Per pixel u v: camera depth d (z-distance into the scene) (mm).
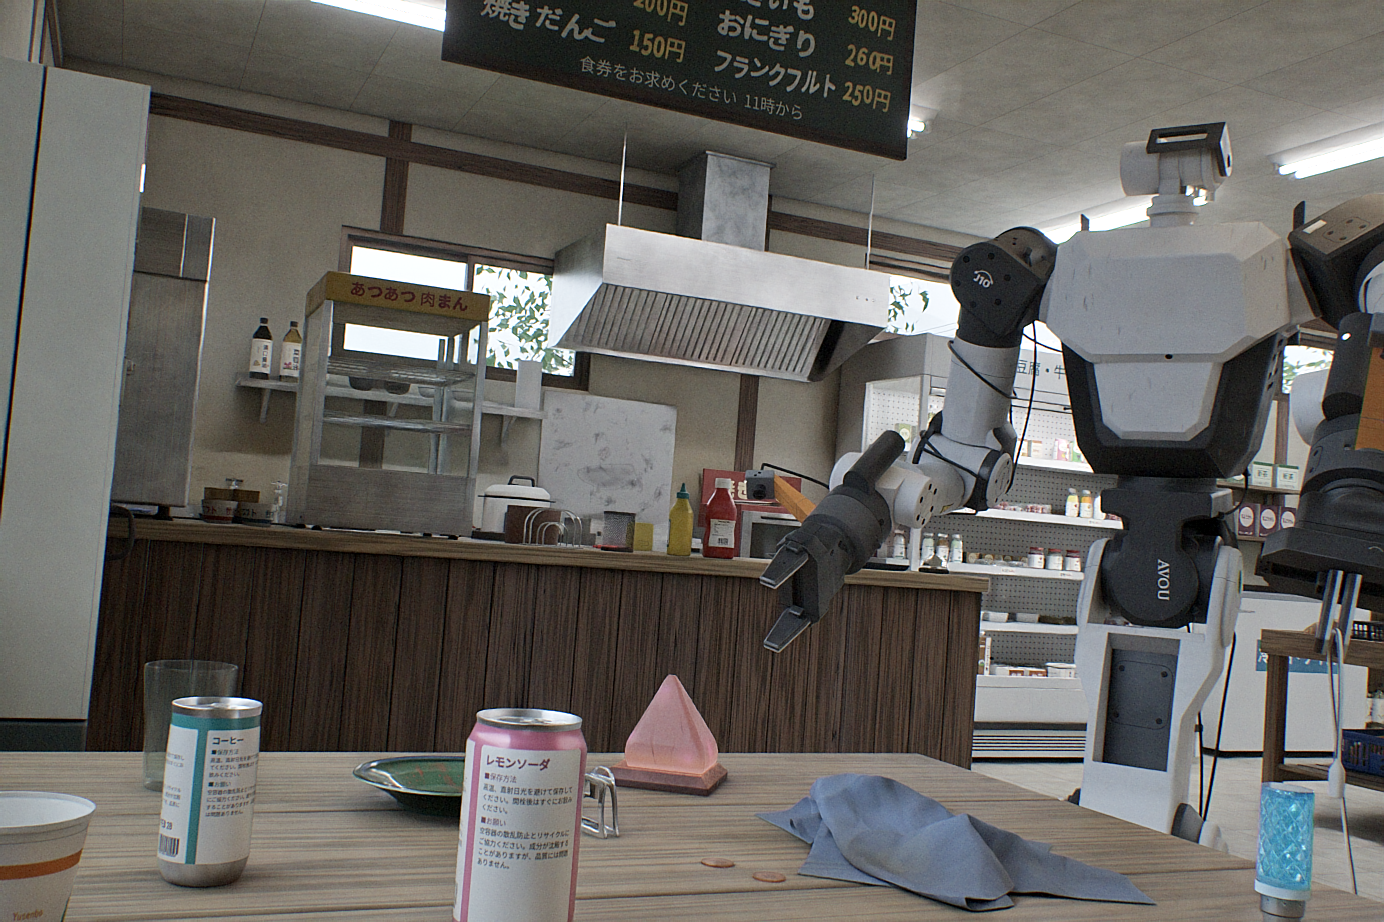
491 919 676
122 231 1885
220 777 764
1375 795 5998
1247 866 1031
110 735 2674
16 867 565
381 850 879
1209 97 4767
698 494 6349
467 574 2984
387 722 2903
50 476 1840
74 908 708
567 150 6041
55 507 1842
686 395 6335
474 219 5924
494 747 683
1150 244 1543
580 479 6097
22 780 1008
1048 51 4453
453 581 2971
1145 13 4092
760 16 3310
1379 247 1441
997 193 6217
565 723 727
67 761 1092
